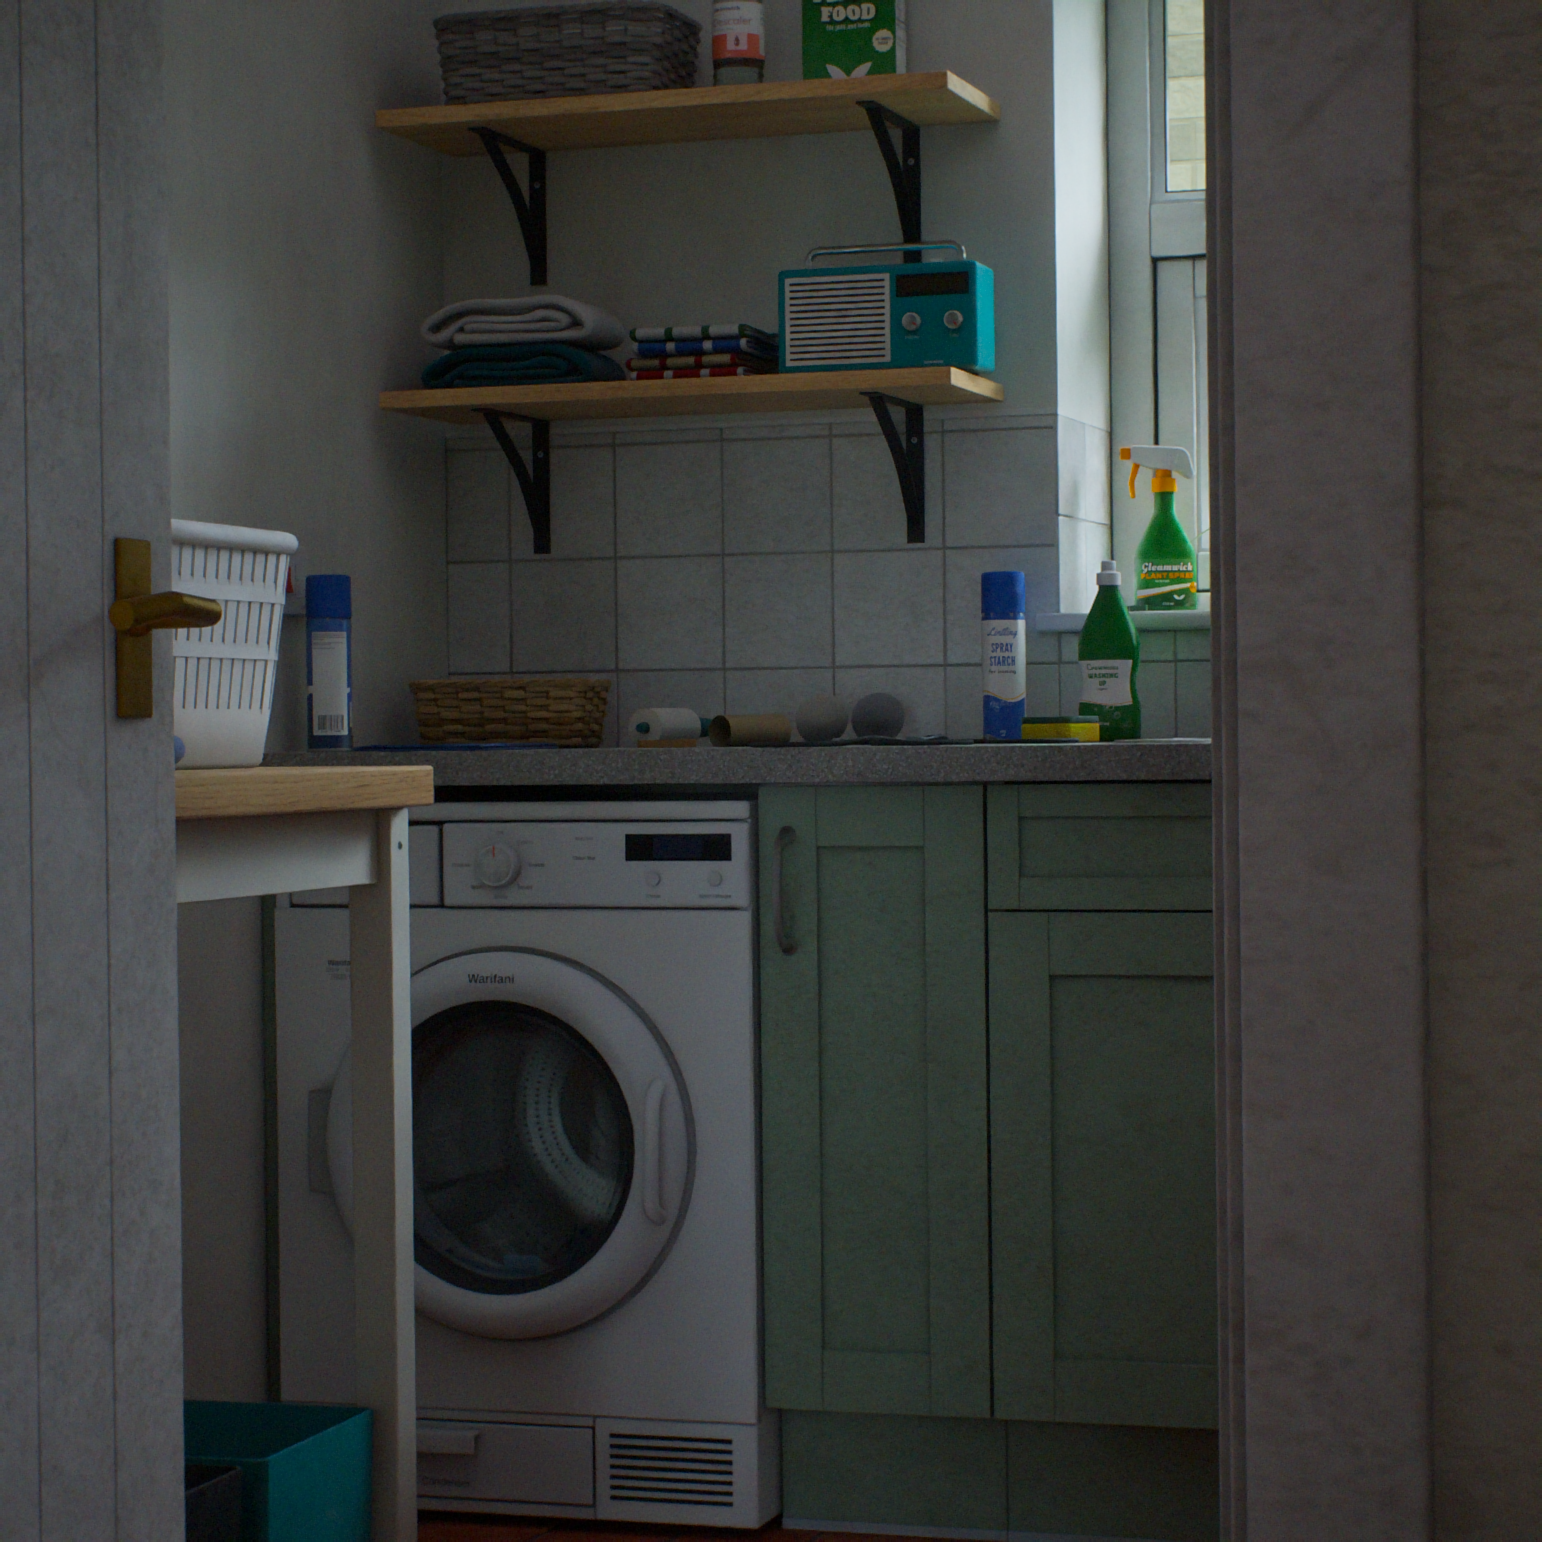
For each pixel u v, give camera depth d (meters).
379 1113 3.398
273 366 4.397
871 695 4.575
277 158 4.413
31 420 2.004
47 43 2.027
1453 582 0.995
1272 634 0.998
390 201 4.732
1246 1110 1.005
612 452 4.823
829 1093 4.138
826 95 4.451
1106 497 4.896
